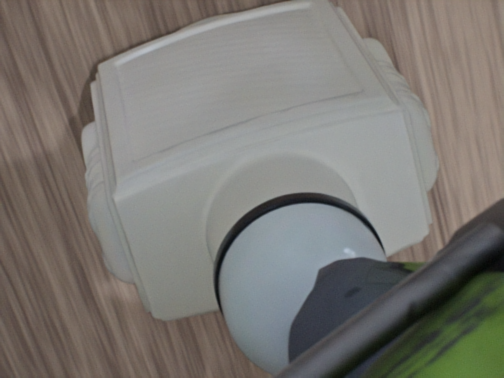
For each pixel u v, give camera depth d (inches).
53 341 7.49
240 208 5.00
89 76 6.82
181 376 7.73
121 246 5.55
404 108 5.39
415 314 2.48
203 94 5.74
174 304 5.52
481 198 7.51
